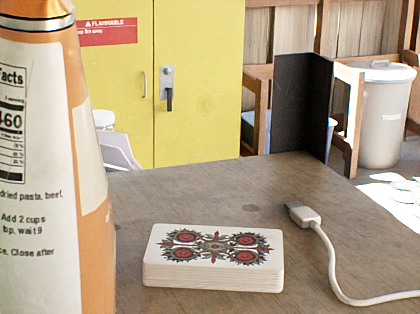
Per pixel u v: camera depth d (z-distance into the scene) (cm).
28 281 38.4
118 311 48.3
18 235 37.5
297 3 434.0
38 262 38.1
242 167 69.8
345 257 55.2
